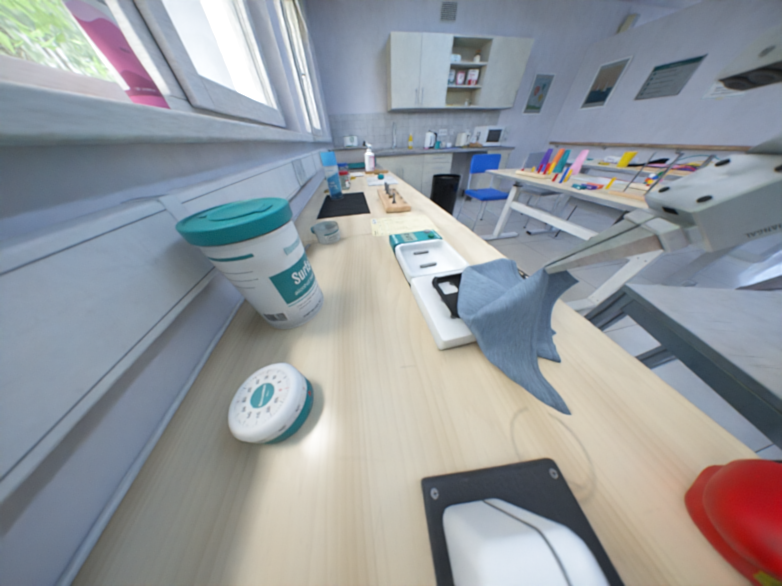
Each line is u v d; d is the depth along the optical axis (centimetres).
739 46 141.3
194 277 19.7
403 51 194.5
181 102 32.7
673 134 183.1
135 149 18.5
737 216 10.7
